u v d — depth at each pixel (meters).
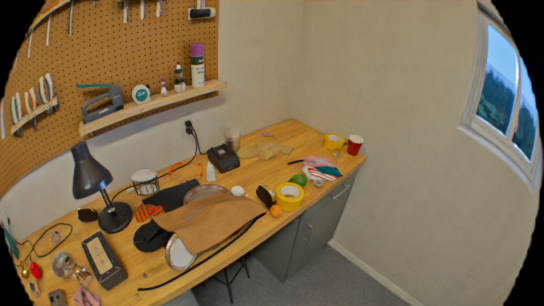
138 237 0.755
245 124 1.396
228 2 0.919
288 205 0.927
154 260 0.703
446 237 1.043
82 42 0.556
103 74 0.690
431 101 0.918
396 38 0.925
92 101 0.659
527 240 0.445
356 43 1.103
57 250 0.612
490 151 0.725
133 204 0.896
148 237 0.744
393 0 0.832
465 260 0.944
